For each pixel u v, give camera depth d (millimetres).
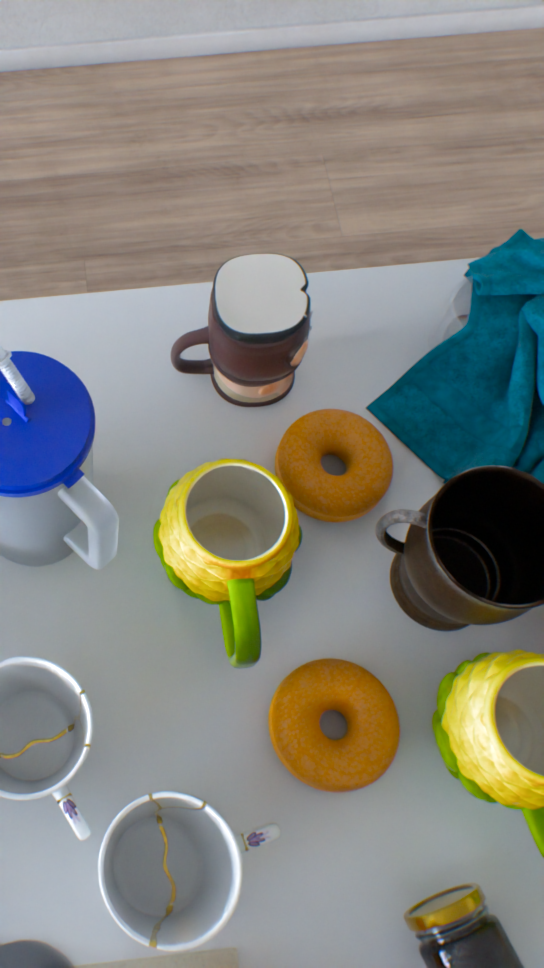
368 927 658
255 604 656
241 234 1772
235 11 1857
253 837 600
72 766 631
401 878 670
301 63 1931
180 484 687
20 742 702
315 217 1786
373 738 669
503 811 687
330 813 687
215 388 817
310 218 1785
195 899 651
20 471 580
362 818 686
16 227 1780
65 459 583
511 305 761
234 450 797
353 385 820
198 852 670
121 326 843
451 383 791
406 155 1840
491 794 637
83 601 748
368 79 1914
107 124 1873
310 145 1851
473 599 623
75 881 671
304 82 1912
